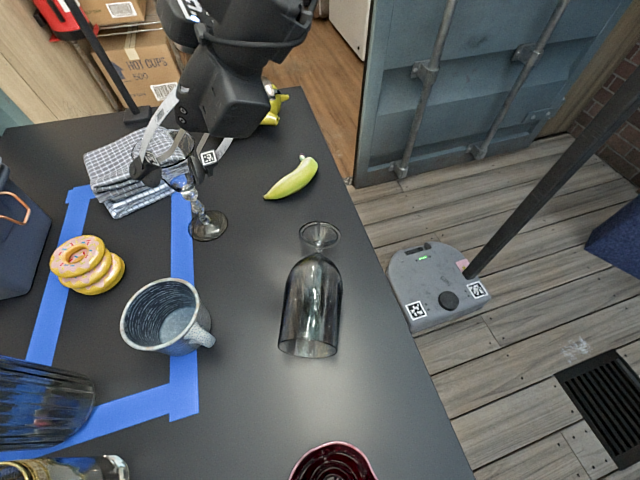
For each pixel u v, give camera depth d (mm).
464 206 1539
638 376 1077
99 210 575
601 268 1338
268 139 705
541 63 1330
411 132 1296
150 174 358
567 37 1227
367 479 301
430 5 950
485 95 1341
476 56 1166
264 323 452
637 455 943
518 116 1534
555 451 951
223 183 620
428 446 367
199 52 225
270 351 429
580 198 1583
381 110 1234
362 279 497
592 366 1095
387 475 350
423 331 1166
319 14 2803
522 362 1104
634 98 510
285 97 723
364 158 1413
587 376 1076
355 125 1926
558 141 1857
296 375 411
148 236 541
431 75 1072
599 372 1086
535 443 963
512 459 938
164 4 245
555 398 1037
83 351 426
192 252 523
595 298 1255
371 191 1593
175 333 435
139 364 417
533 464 931
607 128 560
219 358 423
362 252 527
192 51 269
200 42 218
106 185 517
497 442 963
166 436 369
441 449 365
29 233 496
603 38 1291
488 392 1046
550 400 1034
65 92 1222
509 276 1309
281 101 721
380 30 959
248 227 556
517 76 1346
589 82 1608
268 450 363
